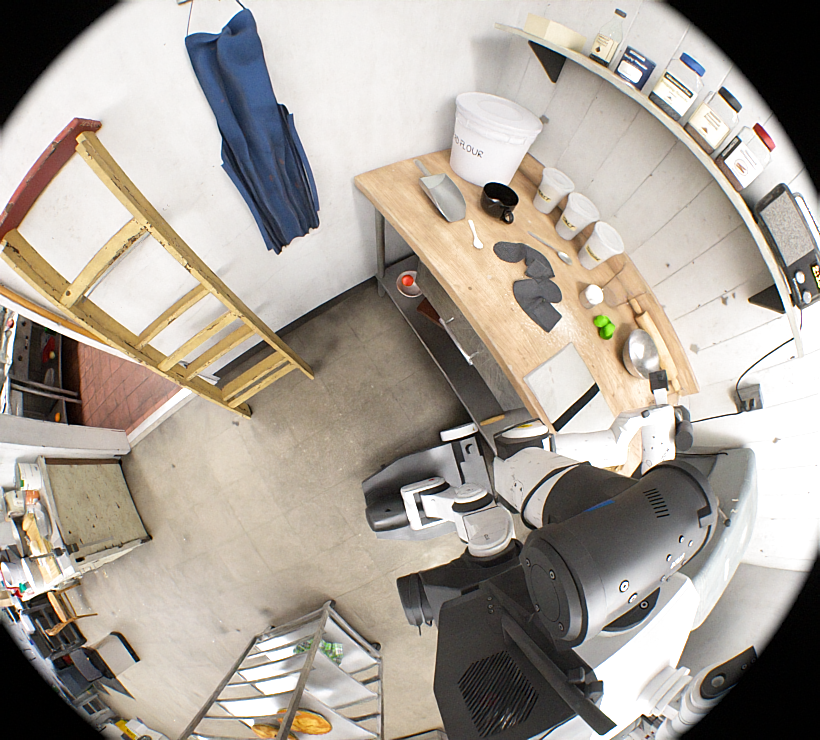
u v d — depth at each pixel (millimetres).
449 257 713
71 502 717
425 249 717
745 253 235
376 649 1089
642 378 597
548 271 708
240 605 1185
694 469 112
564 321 683
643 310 689
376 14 257
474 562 439
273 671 721
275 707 464
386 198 760
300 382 1516
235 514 1333
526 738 51
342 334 1583
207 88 260
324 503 1375
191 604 1142
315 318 1602
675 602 89
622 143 416
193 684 873
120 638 827
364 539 1336
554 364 650
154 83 180
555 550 123
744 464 327
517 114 552
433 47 401
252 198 654
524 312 684
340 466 1422
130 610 1017
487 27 329
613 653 85
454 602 298
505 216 719
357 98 520
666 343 644
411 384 1529
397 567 1302
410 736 869
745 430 372
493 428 1262
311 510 1363
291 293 1257
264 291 1118
